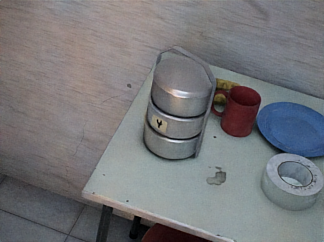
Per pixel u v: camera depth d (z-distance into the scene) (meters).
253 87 1.784
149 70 1.955
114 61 1.976
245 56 1.828
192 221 1.373
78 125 2.169
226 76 1.803
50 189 2.392
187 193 1.434
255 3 1.727
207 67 1.390
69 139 2.218
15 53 2.076
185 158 1.521
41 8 1.947
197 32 1.831
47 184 2.381
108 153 1.493
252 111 1.562
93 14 1.903
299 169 1.502
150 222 2.328
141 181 1.440
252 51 1.812
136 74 1.978
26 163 2.352
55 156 2.285
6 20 2.012
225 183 1.477
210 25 1.806
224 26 1.794
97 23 1.916
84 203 2.378
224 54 1.845
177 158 1.504
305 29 1.724
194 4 1.784
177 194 1.427
